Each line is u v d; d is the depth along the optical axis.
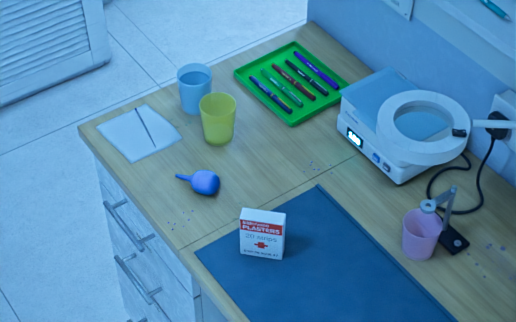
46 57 2.939
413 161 1.288
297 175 1.694
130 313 2.260
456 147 1.280
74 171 2.786
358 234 1.593
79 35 2.966
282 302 1.495
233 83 1.872
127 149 1.740
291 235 1.592
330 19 1.955
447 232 1.587
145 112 1.811
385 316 1.476
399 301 1.496
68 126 2.921
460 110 1.331
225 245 1.577
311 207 1.636
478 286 1.520
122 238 1.978
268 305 1.491
